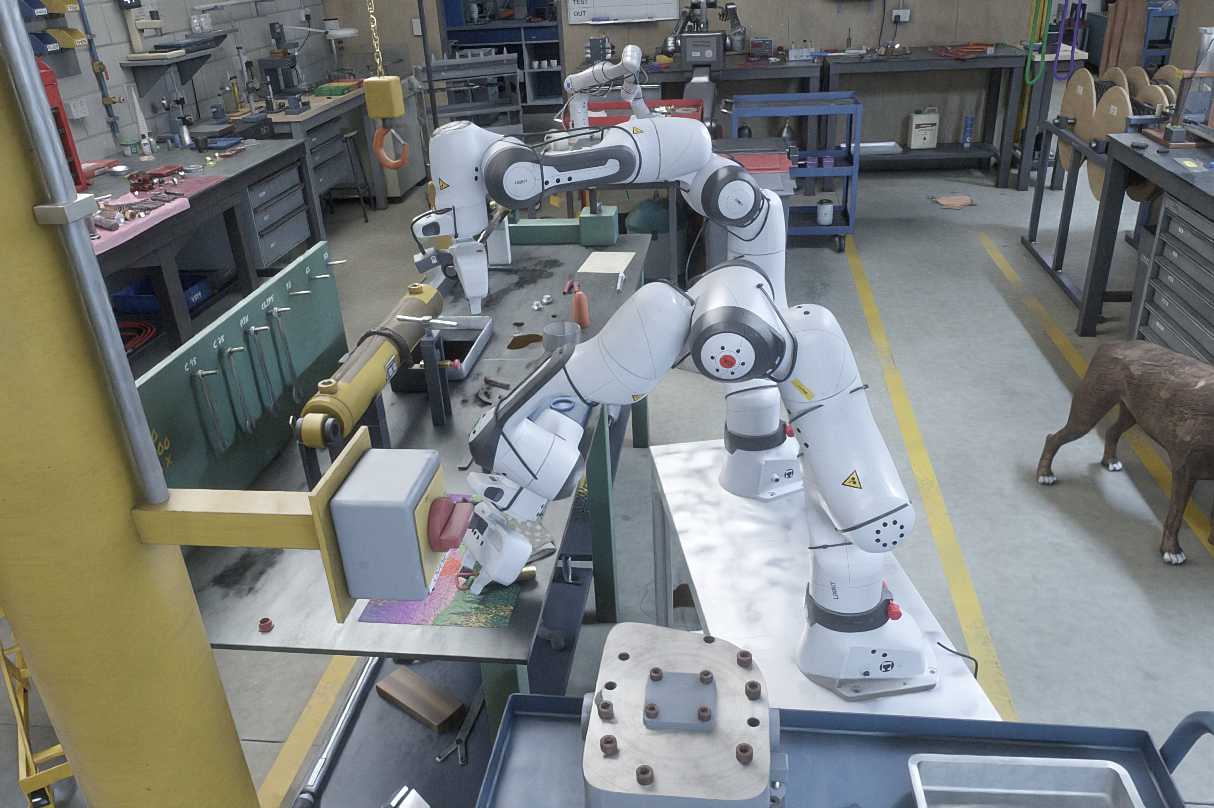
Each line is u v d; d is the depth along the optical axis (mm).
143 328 4502
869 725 1268
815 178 7263
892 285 5088
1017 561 2890
